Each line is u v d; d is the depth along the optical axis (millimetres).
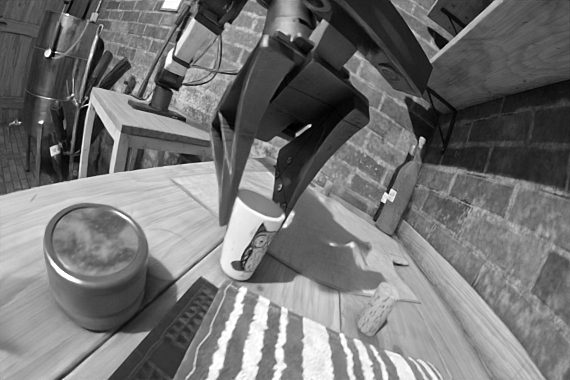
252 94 120
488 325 202
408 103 749
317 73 126
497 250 261
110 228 96
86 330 65
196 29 390
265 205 188
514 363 118
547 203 160
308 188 677
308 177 170
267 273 200
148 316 99
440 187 568
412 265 476
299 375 100
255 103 124
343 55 125
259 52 101
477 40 262
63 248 64
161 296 116
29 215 79
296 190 171
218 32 397
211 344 94
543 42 115
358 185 841
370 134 804
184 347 91
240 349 100
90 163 1203
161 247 154
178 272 143
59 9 991
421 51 106
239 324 116
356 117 142
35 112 650
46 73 623
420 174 749
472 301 264
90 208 96
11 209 66
